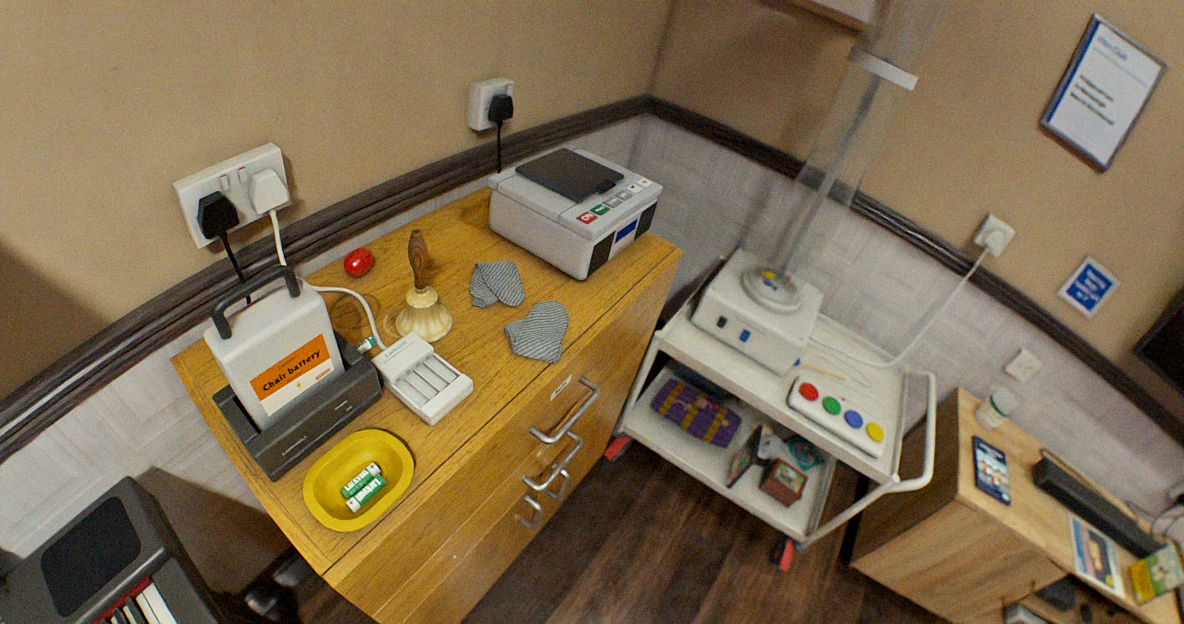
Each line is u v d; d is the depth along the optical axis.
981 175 0.951
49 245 0.300
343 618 0.997
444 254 0.756
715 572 1.305
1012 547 0.880
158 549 0.402
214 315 0.329
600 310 0.730
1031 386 1.095
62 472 0.382
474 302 0.682
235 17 0.379
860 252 1.267
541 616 1.130
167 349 0.503
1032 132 0.814
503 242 0.810
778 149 1.258
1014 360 1.077
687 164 1.451
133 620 0.344
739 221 1.453
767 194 1.351
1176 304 0.637
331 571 0.381
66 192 0.299
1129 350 0.838
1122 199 0.719
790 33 1.060
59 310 0.335
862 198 1.167
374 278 0.684
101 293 0.383
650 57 1.271
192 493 0.631
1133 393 0.849
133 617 0.340
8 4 0.164
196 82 0.382
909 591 1.174
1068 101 0.712
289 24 0.442
